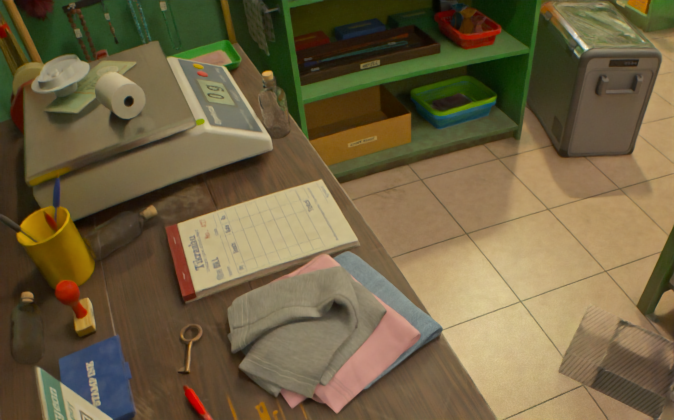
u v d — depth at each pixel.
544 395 1.561
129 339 0.634
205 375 0.600
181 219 0.735
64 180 0.678
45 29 1.541
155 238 0.719
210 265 0.669
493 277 1.790
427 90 2.153
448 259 1.839
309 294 0.596
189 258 0.678
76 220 0.746
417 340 0.586
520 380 1.590
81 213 0.726
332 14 1.868
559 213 1.935
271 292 0.613
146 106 0.701
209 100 0.767
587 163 2.083
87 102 0.722
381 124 1.959
